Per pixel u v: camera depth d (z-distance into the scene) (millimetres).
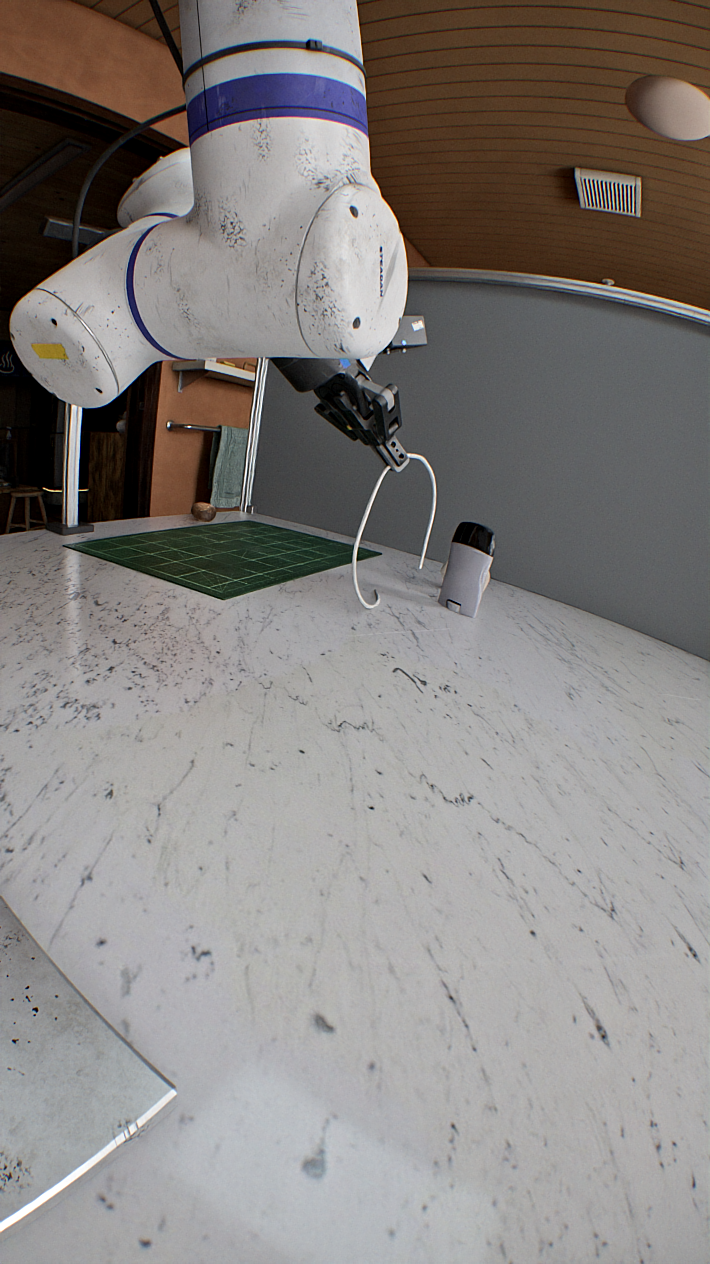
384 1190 83
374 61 803
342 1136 99
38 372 285
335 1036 130
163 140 1034
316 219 159
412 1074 118
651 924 169
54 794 215
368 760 276
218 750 267
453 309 693
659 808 252
